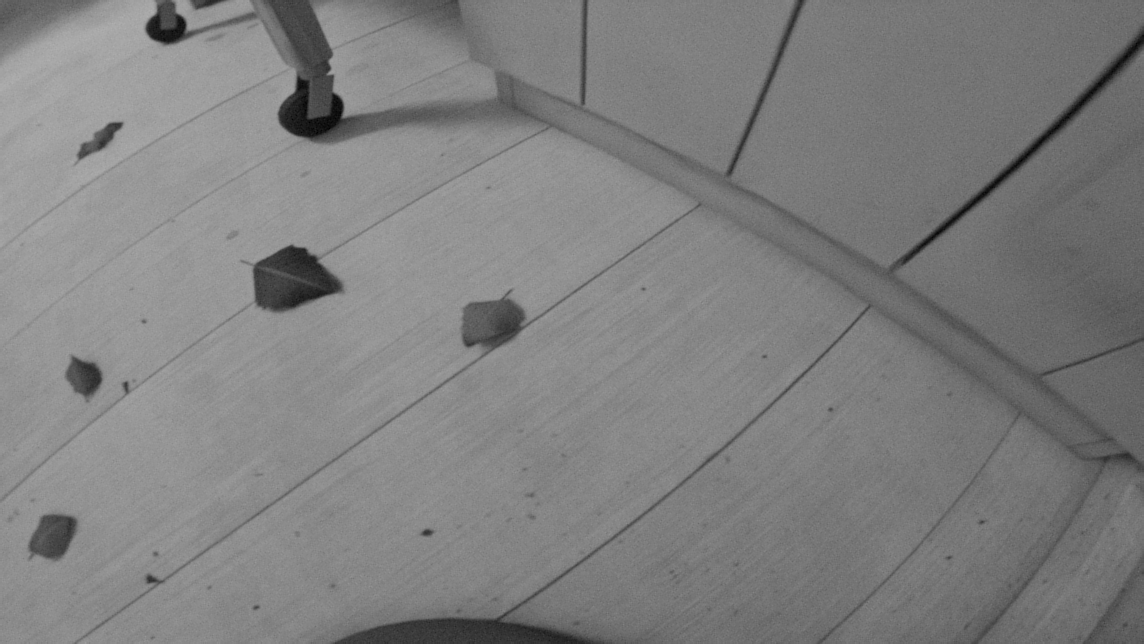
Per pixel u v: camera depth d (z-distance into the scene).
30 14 0.663
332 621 0.225
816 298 0.307
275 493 0.258
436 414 0.280
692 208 0.340
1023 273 0.181
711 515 0.251
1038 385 0.240
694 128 0.257
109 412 0.280
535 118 0.385
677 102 0.248
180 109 0.419
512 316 0.302
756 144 0.237
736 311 0.304
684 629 0.222
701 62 0.214
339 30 0.468
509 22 0.270
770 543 0.242
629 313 0.305
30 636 0.201
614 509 0.254
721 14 0.182
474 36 0.303
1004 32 0.113
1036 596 0.197
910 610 0.216
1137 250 0.131
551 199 0.346
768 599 0.227
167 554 0.239
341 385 0.288
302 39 0.292
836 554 0.236
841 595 0.225
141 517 0.249
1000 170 0.156
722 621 0.223
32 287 0.329
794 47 0.175
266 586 0.233
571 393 0.284
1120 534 0.192
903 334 0.295
